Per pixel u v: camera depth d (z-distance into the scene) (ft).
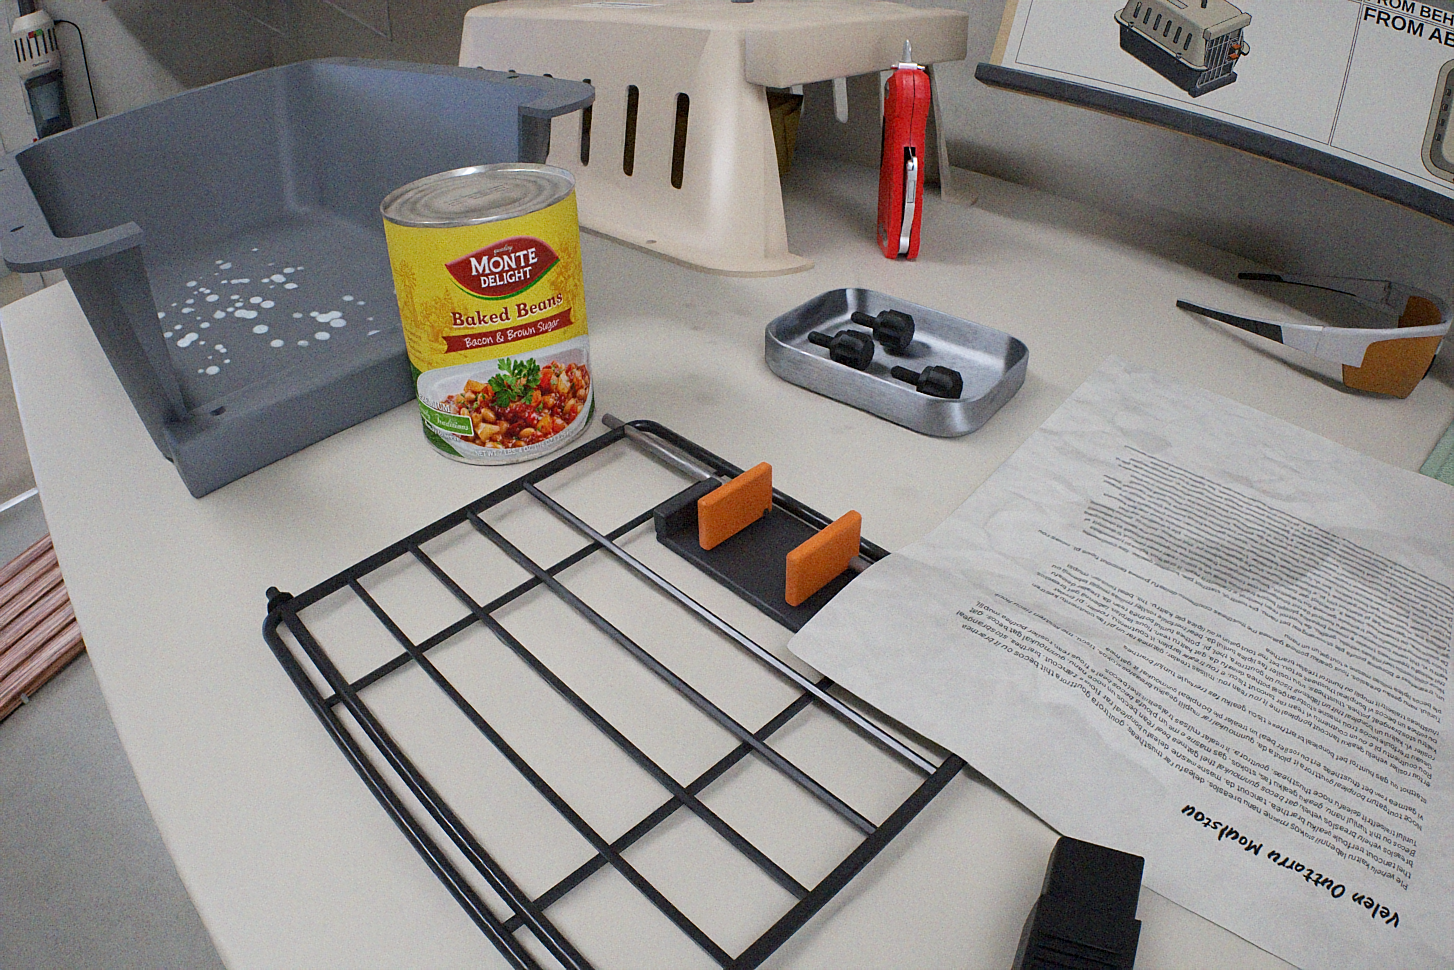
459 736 0.815
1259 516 1.052
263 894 0.665
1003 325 1.502
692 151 1.698
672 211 1.787
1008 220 1.963
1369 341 1.239
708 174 1.688
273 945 0.627
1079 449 1.180
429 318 1.065
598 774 0.781
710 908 0.671
